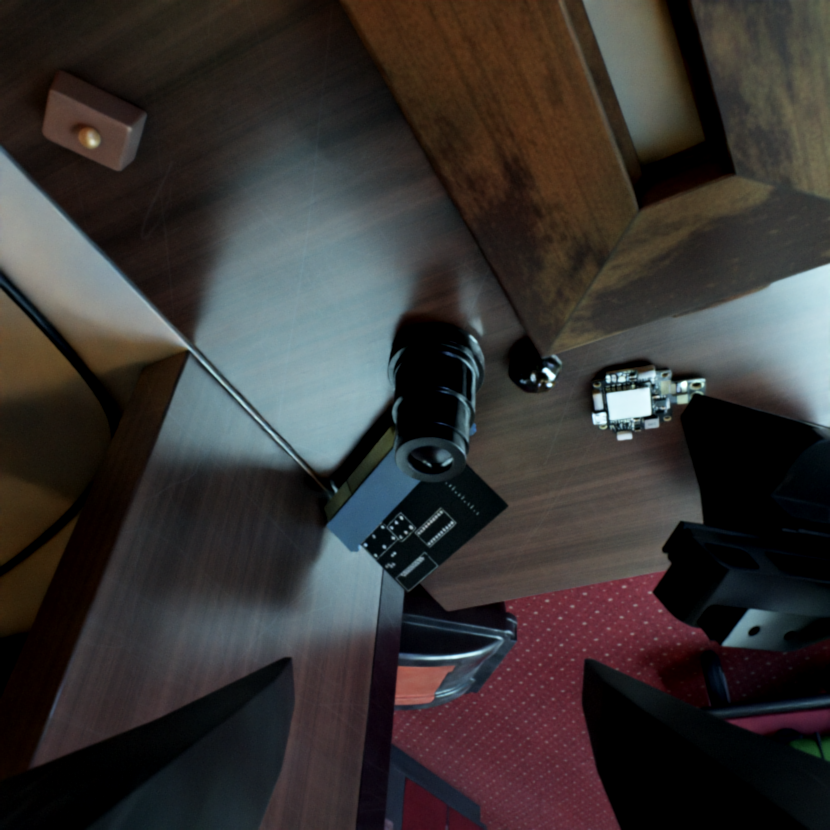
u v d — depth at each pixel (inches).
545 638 86.14
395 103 10.58
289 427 15.89
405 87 9.46
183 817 3.86
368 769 15.93
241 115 10.86
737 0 8.32
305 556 15.96
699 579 6.45
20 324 14.21
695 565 6.48
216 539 13.59
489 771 121.20
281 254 12.62
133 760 3.72
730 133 9.39
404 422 12.44
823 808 3.18
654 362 13.85
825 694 73.18
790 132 9.41
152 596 11.88
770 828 3.23
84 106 10.41
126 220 12.33
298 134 11.02
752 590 6.52
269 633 14.21
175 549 12.61
